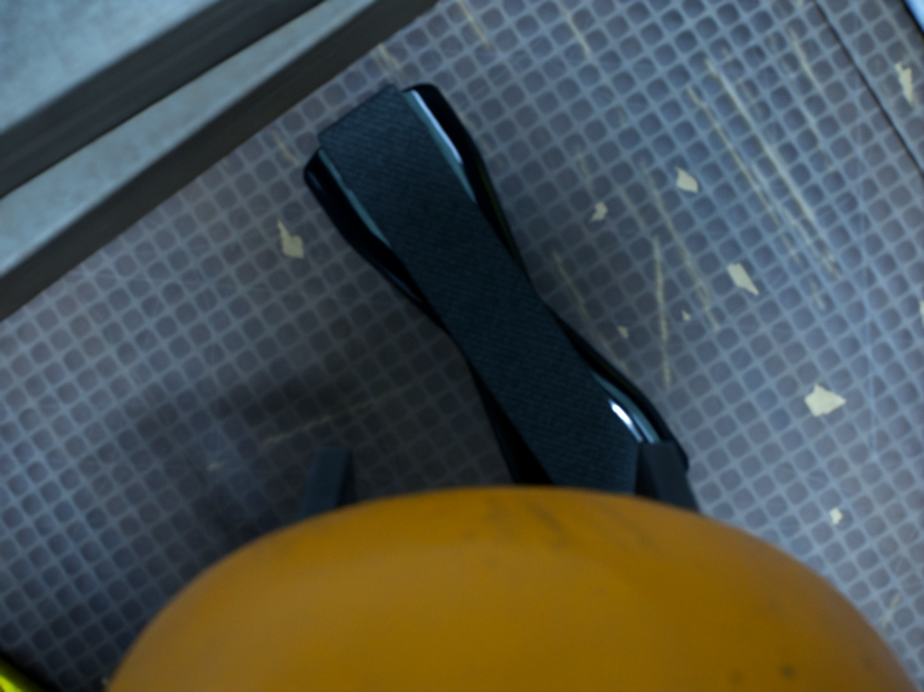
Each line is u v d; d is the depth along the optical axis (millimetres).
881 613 167
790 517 166
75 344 165
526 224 163
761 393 165
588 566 58
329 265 164
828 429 165
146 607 168
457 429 165
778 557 67
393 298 164
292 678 51
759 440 165
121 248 164
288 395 165
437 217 157
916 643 167
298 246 164
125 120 141
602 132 162
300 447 166
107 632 168
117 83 126
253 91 142
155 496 167
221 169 163
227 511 167
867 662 58
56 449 166
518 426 160
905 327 164
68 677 169
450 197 157
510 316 158
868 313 163
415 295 161
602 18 161
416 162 157
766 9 160
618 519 64
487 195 159
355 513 68
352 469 100
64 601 168
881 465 165
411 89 158
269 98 149
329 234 164
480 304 158
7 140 123
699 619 54
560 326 161
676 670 50
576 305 164
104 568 168
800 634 57
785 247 163
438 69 162
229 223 164
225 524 167
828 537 166
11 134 122
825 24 160
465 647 51
